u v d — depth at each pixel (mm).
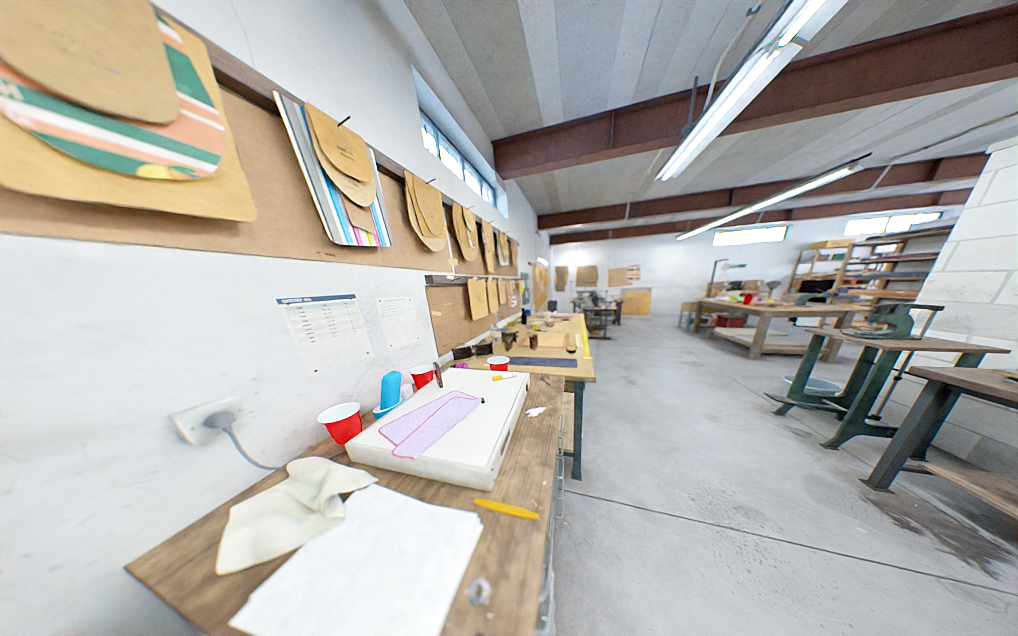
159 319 392
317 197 577
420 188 932
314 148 555
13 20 258
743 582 776
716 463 1267
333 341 672
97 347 341
